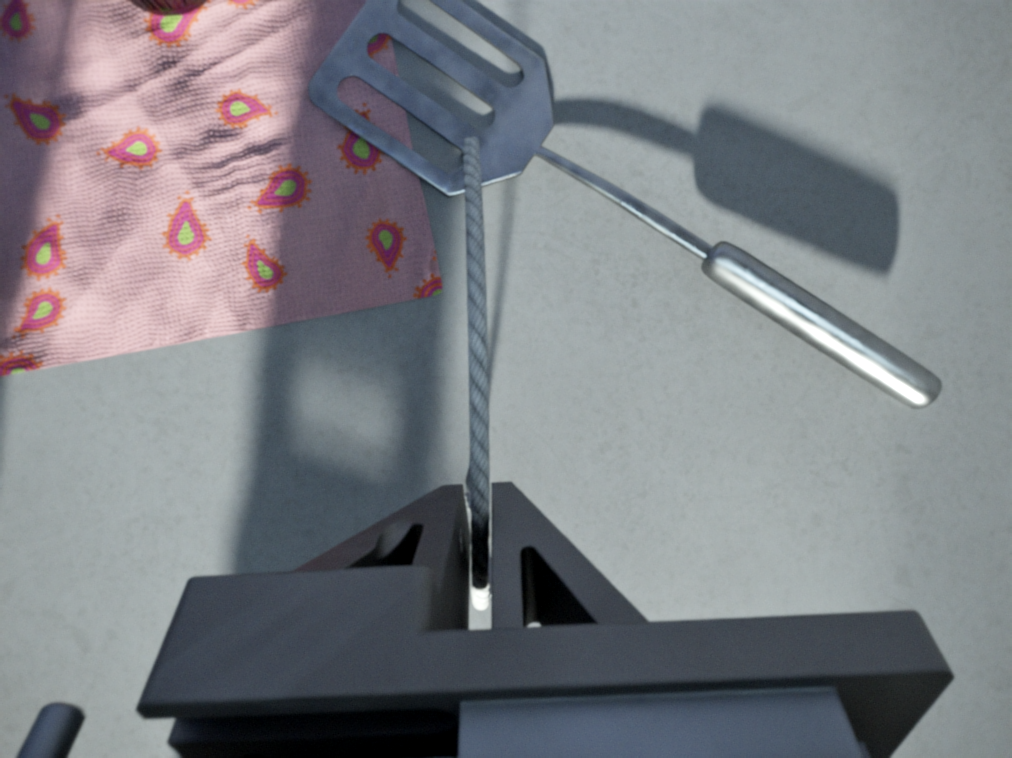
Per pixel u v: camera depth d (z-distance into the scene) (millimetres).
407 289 322
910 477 333
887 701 71
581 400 326
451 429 322
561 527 324
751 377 330
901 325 334
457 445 322
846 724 66
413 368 322
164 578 315
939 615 332
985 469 334
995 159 338
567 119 328
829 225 333
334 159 322
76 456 314
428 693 69
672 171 330
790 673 68
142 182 317
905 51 337
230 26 321
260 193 320
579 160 328
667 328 328
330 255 321
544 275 326
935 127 337
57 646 312
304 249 320
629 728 67
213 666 73
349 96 322
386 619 76
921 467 333
